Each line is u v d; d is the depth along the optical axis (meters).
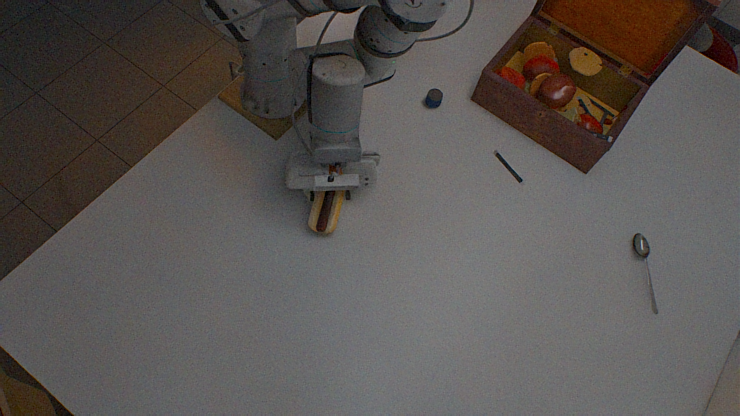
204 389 1.091
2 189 2.030
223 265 1.205
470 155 1.390
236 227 1.246
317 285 1.205
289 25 1.148
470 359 1.167
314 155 1.098
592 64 1.399
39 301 1.135
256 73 1.246
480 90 1.417
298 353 1.138
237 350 1.130
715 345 1.232
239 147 1.337
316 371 1.126
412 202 1.316
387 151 1.372
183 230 1.231
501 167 1.383
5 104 2.186
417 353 1.161
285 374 1.118
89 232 1.209
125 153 2.142
